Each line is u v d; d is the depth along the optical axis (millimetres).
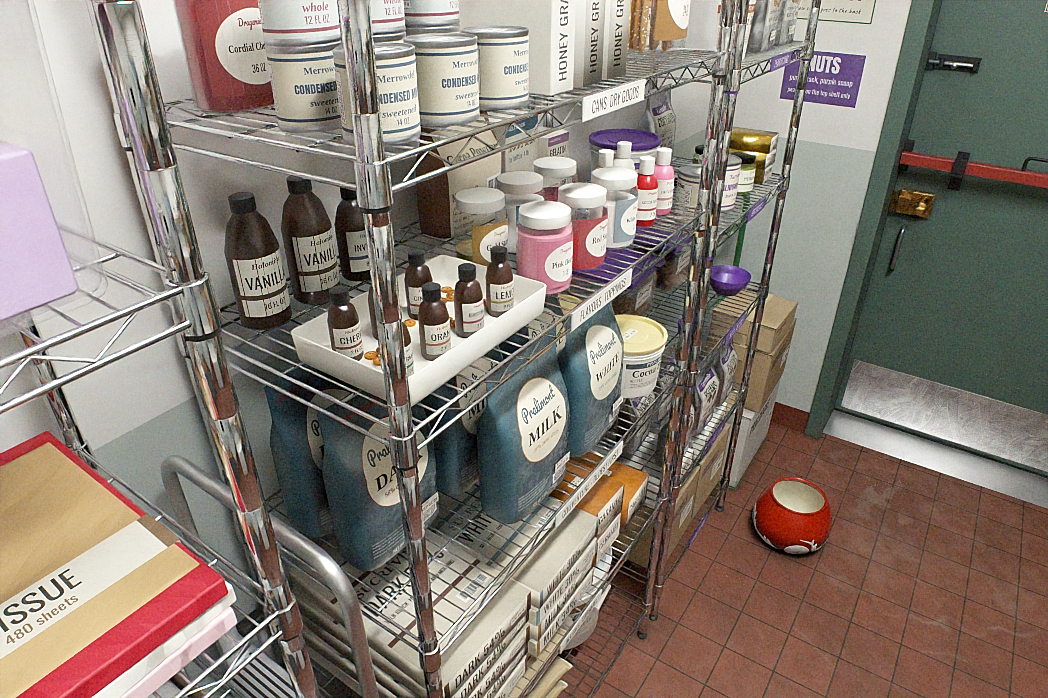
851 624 2074
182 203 449
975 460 2725
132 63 395
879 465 2717
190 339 491
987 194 2352
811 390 2802
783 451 2803
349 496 963
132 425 974
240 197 868
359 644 814
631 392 1444
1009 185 2300
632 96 940
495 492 1107
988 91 2221
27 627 550
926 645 2000
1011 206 2323
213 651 1234
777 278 2684
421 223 1236
